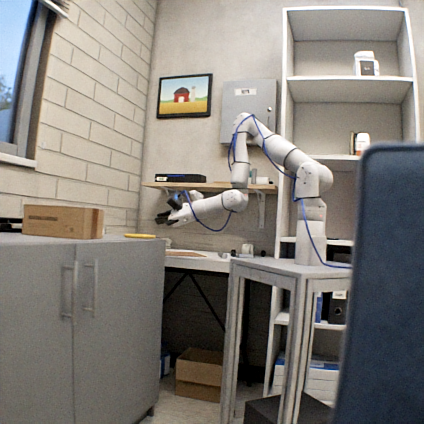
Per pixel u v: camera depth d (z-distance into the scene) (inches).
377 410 13.96
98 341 43.74
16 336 30.96
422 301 13.92
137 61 84.23
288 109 69.79
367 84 63.47
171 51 88.87
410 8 70.53
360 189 16.30
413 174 14.96
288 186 73.70
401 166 15.30
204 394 68.33
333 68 75.50
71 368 38.62
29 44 54.27
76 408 39.15
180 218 58.34
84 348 41.01
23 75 54.14
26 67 54.05
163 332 86.24
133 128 84.91
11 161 50.74
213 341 82.26
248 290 75.33
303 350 37.55
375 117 72.41
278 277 40.98
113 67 75.18
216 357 76.28
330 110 75.49
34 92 57.20
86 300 41.37
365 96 69.59
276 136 53.21
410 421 13.11
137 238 57.14
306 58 77.45
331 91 69.28
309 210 45.86
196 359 77.49
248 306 75.53
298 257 46.55
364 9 61.39
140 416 58.22
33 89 55.48
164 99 87.92
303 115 77.30
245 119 56.63
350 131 69.39
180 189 82.12
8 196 51.48
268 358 64.55
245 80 79.42
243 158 56.72
